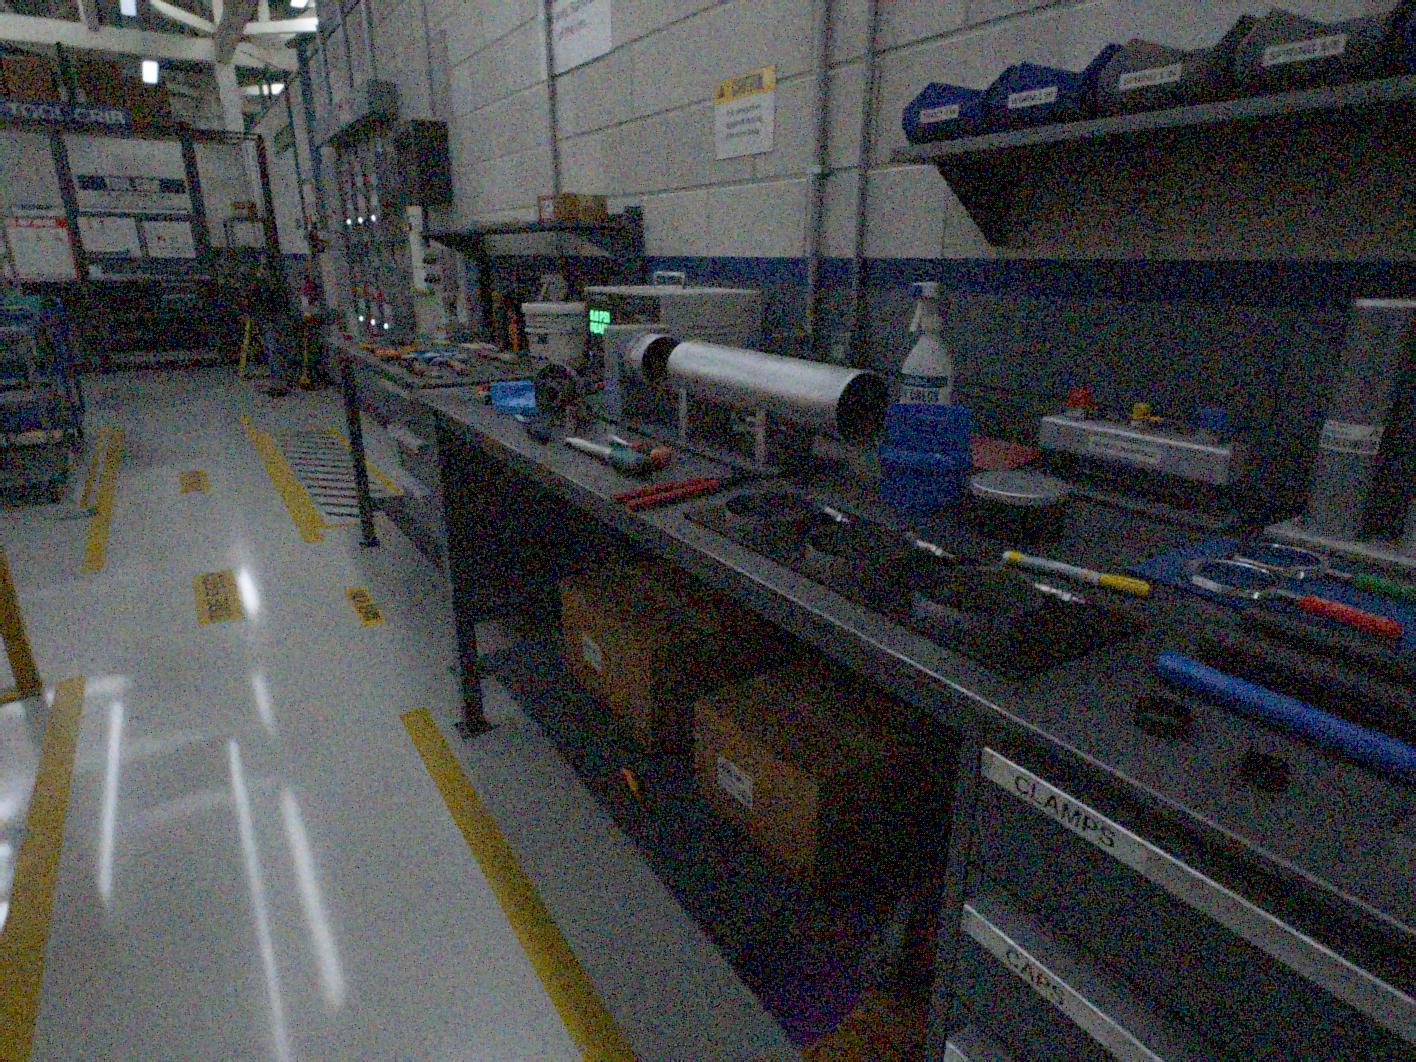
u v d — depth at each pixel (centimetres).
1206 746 54.9
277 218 903.3
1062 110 108.8
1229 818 47.9
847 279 174.5
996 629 69.5
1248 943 50.9
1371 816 48.1
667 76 218.5
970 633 70.0
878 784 141.4
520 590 263.3
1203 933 53.2
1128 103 101.8
